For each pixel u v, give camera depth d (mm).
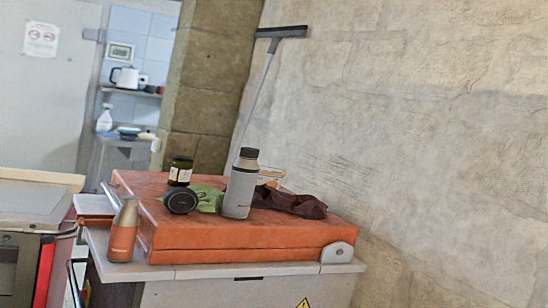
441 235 1231
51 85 3595
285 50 2065
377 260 1426
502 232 1086
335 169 1658
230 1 2226
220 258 1247
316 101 1804
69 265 1549
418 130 1341
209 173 2450
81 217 1386
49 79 3577
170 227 1163
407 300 1314
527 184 1045
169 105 2321
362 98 1580
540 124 1041
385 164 1446
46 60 3530
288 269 1304
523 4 1103
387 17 1514
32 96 3566
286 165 1948
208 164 2432
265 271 1275
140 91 3835
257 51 2300
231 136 2437
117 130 3828
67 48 3562
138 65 3873
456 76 1247
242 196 1274
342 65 1689
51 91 3607
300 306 1378
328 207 1660
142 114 4006
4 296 1715
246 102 2335
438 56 1310
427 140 1309
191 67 2250
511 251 1061
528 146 1056
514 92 1099
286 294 1344
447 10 1301
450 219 1215
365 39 1600
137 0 3727
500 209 1099
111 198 1349
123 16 3716
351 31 1672
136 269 1141
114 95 3869
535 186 1028
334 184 1653
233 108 2393
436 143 1283
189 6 2236
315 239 1355
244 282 1273
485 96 1171
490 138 1137
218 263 1255
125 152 3657
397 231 1370
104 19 3674
